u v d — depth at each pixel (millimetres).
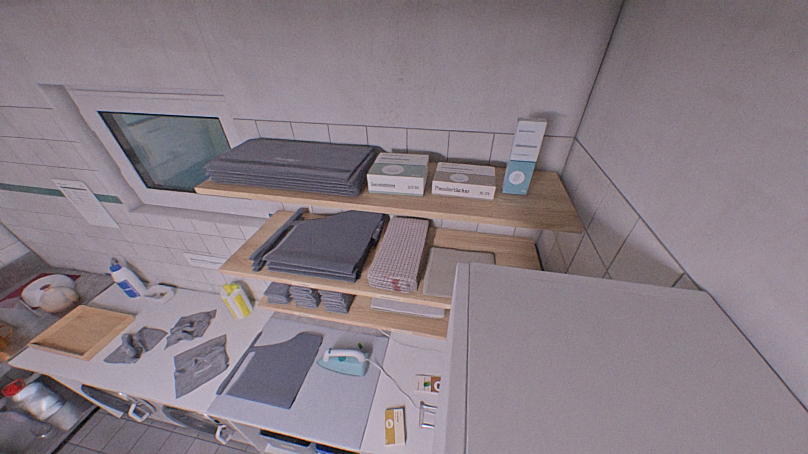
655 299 374
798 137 302
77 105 1309
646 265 509
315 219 1179
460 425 262
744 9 379
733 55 387
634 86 608
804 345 278
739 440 250
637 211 552
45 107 1243
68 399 2021
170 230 1598
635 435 253
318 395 1397
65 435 1857
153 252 1768
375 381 1448
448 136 973
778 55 330
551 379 293
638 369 300
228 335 1669
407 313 1213
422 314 1171
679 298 375
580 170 828
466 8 758
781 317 299
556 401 276
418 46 831
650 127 542
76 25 995
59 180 1516
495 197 832
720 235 377
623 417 265
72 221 1737
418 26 802
